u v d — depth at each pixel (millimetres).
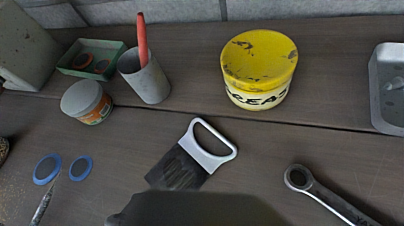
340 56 284
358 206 196
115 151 288
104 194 260
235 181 232
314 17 353
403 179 199
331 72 274
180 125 286
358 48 284
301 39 315
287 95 272
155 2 401
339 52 287
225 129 267
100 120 317
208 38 363
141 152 278
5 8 329
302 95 267
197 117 286
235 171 238
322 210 200
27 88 386
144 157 273
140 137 291
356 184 205
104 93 315
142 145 283
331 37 304
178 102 307
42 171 295
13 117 375
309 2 332
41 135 336
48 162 301
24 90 402
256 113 269
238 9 373
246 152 246
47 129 340
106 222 82
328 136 234
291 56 226
